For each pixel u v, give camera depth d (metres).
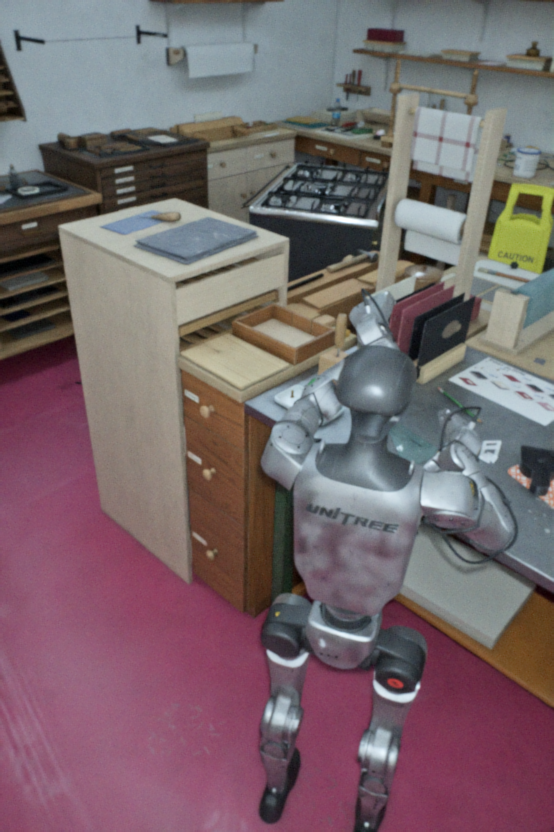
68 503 2.656
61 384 3.393
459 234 1.917
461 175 1.886
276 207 3.122
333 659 1.277
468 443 1.256
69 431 3.059
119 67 3.650
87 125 3.654
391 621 2.220
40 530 2.527
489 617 1.936
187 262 1.772
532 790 1.774
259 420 1.658
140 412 2.092
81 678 2.013
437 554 2.139
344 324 1.676
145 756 1.821
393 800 1.743
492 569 2.092
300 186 3.331
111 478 2.446
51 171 3.512
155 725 1.896
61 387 3.369
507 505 1.212
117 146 3.447
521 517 1.348
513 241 3.231
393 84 3.809
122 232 1.966
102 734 1.870
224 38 4.049
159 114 3.944
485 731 1.908
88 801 1.720
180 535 2.225
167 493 2.175
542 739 1.893
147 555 2.436
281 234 3.142
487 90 4.096
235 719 1.918
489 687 2.025
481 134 1.800
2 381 3.401
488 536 1.118
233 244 1.894
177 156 3.516
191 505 2.105
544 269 3.783
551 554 1.265
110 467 2.414
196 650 2.106
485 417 1.646
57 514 2.602
